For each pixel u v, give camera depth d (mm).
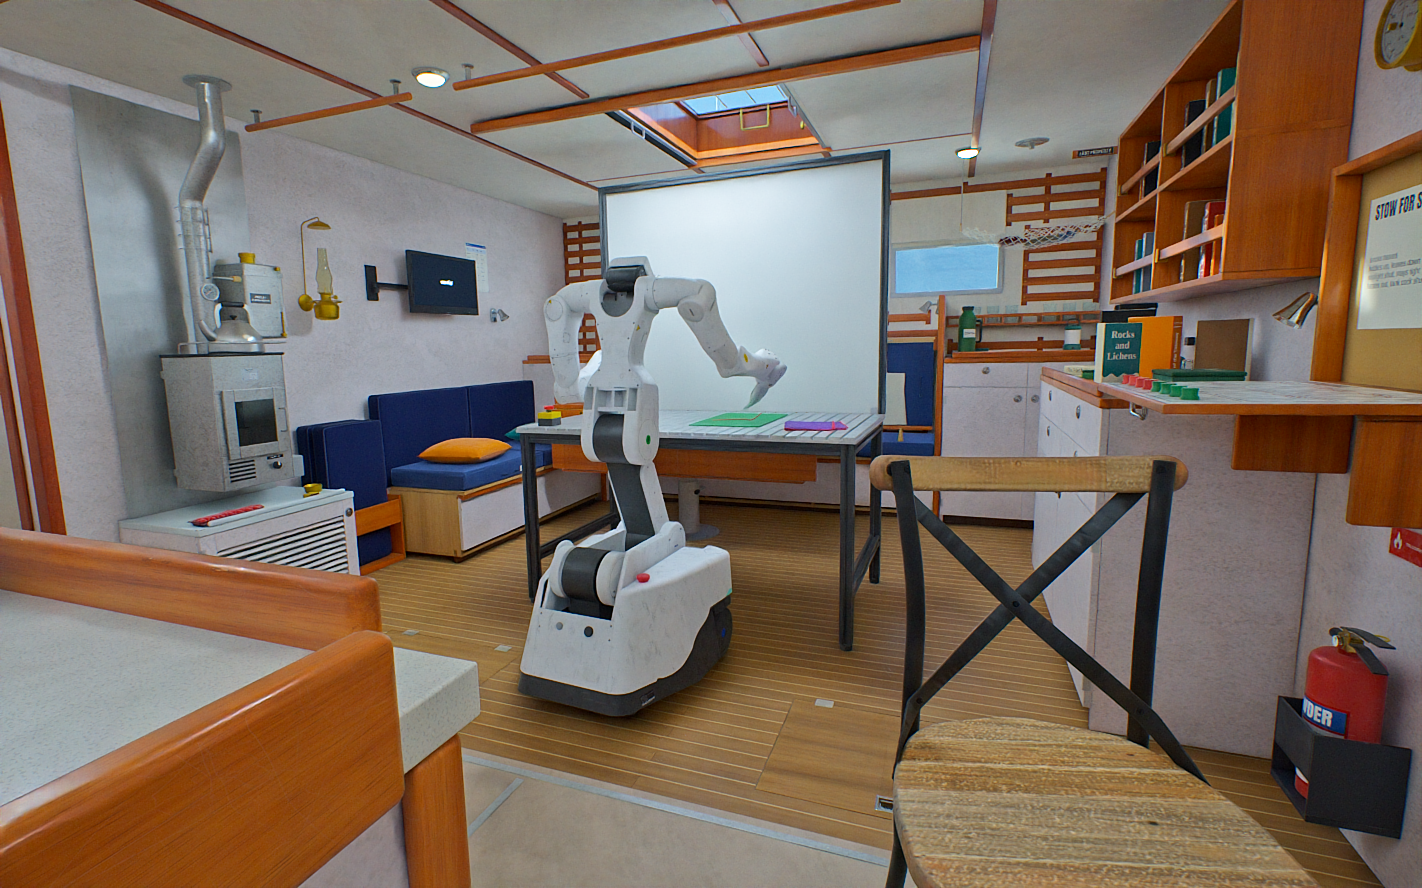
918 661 1043
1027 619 1069
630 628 1906
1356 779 1277
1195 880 759
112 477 2491
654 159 3476
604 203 3302
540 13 2034
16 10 1942
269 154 3020
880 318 2860
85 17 1991
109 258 2444
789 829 1501
